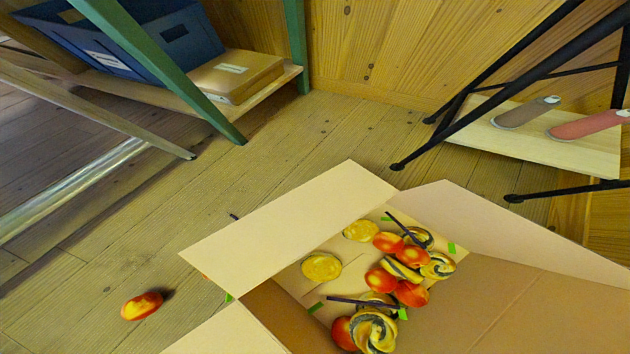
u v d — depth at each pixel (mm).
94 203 633
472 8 443
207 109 493
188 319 474
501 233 336
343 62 713
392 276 460
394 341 393
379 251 539
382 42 592
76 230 589
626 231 426
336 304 479
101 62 619
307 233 395
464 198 308
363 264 523
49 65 740
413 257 450
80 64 698
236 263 364
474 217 344
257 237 383
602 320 248
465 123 374
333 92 891
